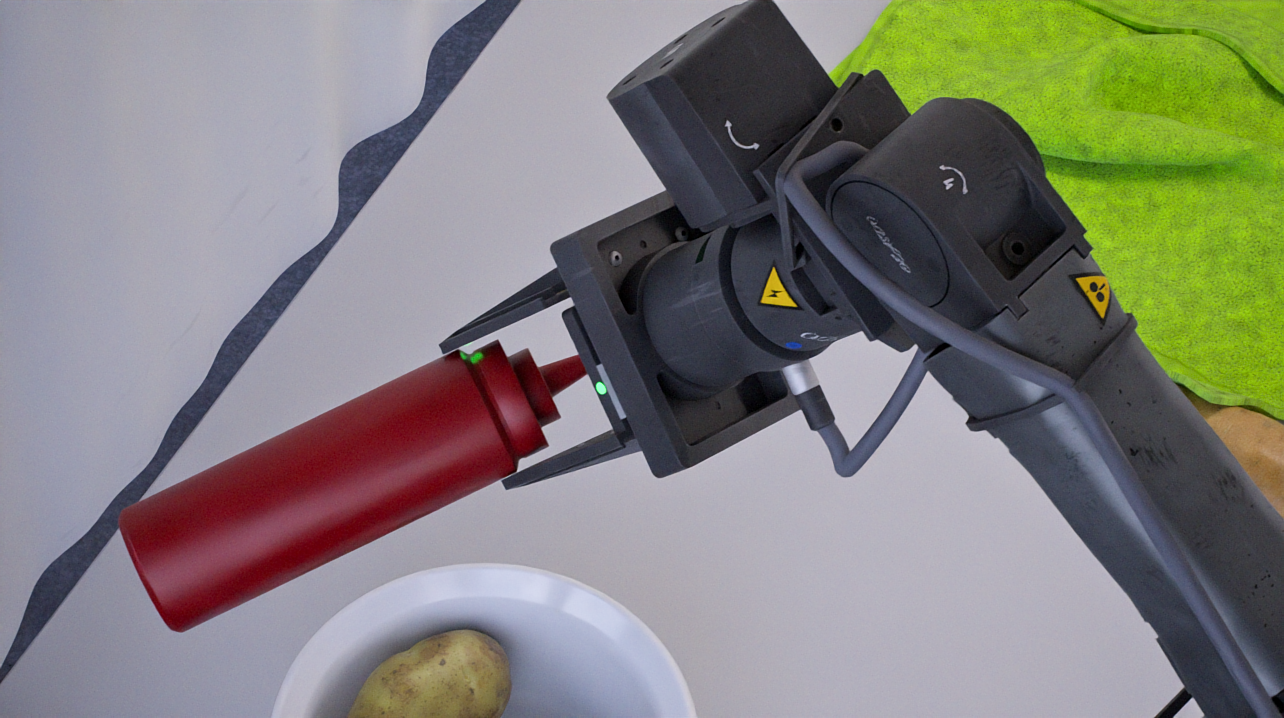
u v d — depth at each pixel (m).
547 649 1.827
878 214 1.321
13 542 1.847
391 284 2.027
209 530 1.495
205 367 1.980
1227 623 1.317
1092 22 2.156
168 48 1.783
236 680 1.872
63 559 2.796
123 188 1.787
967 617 1.909
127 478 1.938
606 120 2.103
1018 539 1.939
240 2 1.836
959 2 2.160
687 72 1.353
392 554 1.921
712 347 1.427
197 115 1.852
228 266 1.965
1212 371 2.005
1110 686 1.887
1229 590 1.318
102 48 1.705
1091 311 1.322
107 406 1.879
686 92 1.351
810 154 1.354
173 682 1.870
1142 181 2.081
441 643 1.790
